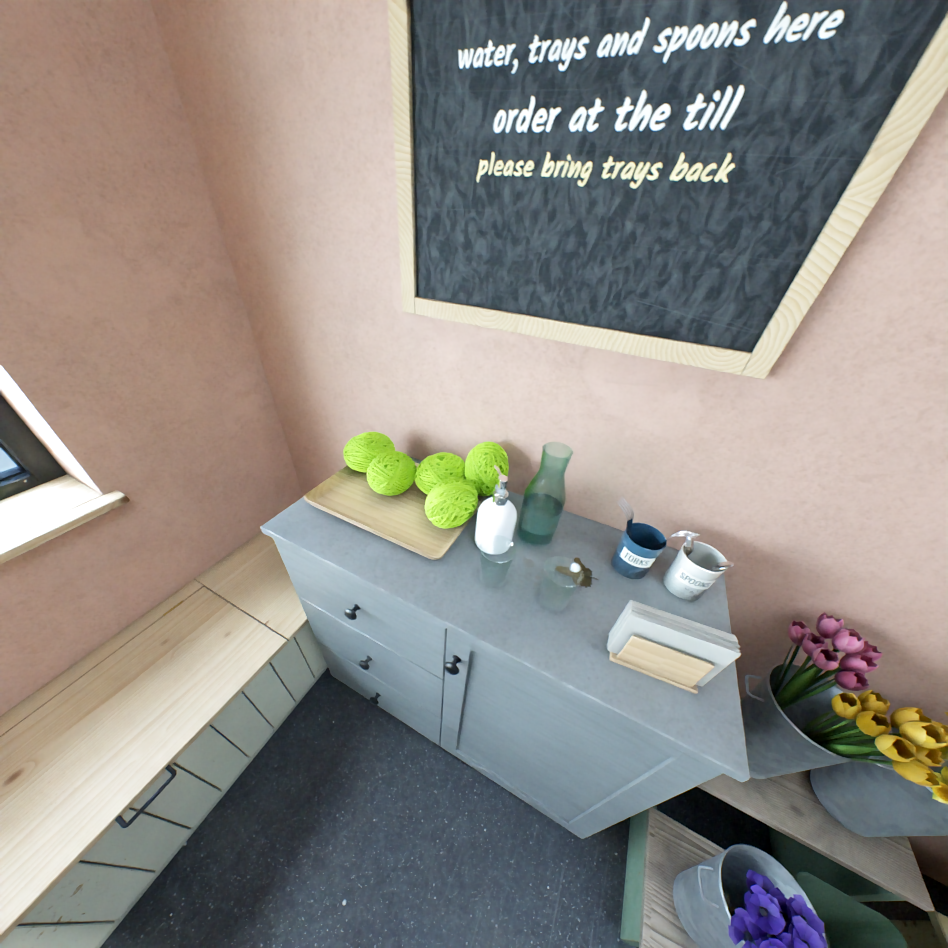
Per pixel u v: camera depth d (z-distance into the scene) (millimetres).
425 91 568
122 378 857
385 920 921
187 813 947
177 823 936
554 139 529
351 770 1163
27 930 668
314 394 1130
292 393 1180
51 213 679
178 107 788
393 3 521
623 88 470
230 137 781
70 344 760
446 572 734
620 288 592
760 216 477
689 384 635
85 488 912
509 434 872
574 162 533
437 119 581
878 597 685
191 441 1048
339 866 991
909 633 695
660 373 647
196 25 687
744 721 809
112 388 846
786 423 601
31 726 845
